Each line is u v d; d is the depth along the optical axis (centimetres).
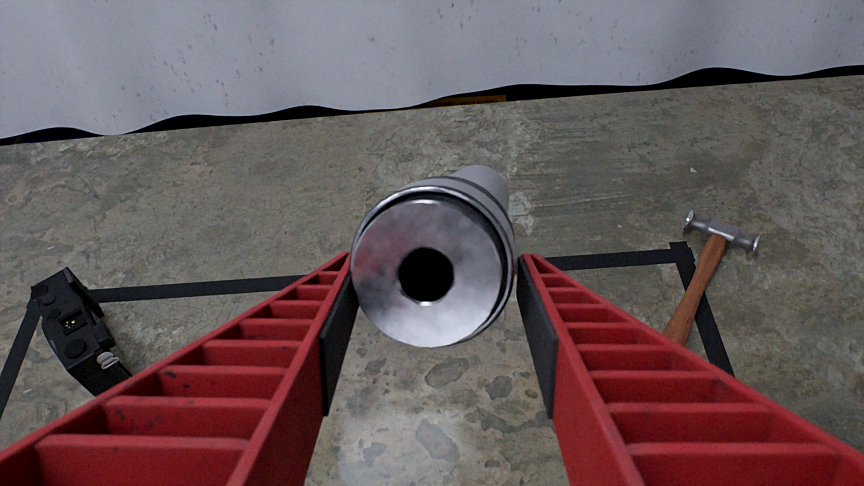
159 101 83.0
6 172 81.0
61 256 71.5
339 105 83.4
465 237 13.5
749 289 62.8
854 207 68.2
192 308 65.9
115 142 83.0
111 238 72.7
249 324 11.8
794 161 72.9
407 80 80.1
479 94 89.4
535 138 78.0
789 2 75.0
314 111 91.8
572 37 78.4
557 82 83.7
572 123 79.2
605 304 12.9
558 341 11.4
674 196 70.8
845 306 60.9
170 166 79.4
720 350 58.9
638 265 65.5
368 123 81.8
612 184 72.6
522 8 75.9
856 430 53.5
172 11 73.4
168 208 75.0
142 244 71.8
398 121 81.6
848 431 53.5
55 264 70.9
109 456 7.8
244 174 77.6
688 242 66.8
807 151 73.7
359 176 76.1
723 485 7.9
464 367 59.7
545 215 70.4
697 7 75.3
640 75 81.7
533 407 56.8
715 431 8.9
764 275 63.7
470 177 20.1
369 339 62.3
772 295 62.2
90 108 80.7
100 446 7.8
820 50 79.6
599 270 65.4
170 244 71.5
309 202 74.0
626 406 8.9
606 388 9.8
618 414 8.8
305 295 13.8
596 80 83.0
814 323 60.0
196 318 65.1
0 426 59.1
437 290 14.9
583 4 75.0
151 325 65.0
